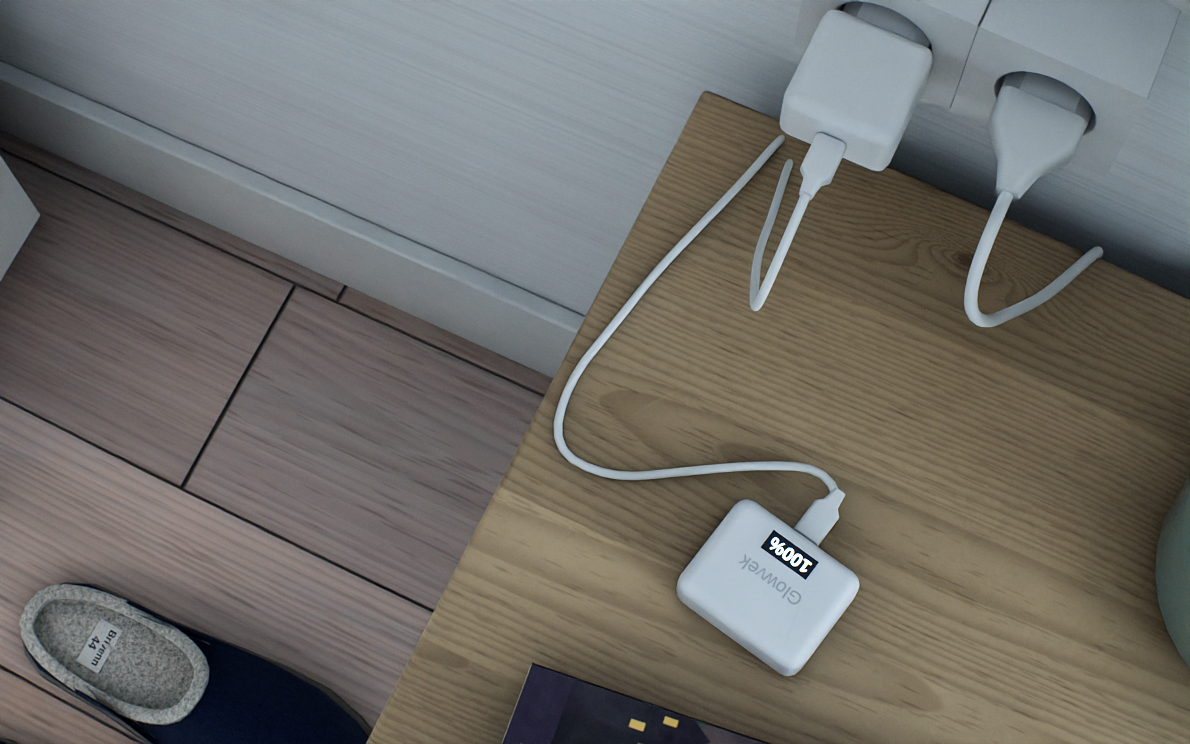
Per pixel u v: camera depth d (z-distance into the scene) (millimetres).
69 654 1273
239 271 1391
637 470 766
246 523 1324
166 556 1316
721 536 731
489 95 1000
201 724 1203
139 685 1266
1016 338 785
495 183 1109
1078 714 731
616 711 704
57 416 1352
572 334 1250
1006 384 778
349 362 1366
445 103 1035
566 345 1277
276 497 1331
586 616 745
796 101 663
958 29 659
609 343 784
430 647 741
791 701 733
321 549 1318
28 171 1420
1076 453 768
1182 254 814
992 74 676
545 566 752
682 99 903
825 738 728
